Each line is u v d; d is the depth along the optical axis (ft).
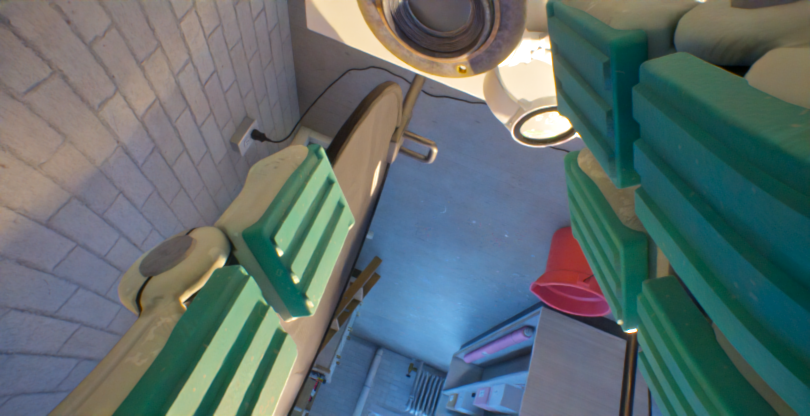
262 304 0.190
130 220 3.583
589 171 0.231
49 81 2.494
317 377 12.481
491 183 6.358
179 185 4.104
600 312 6.432
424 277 10.733
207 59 3.770
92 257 3.324
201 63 3.707
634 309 0.206
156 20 3.023
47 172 2.688
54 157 2.687
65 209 2.910
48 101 2.528
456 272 9.729
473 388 11.643
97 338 3.808
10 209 2.605
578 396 8.087
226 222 0.209
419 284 11.310
